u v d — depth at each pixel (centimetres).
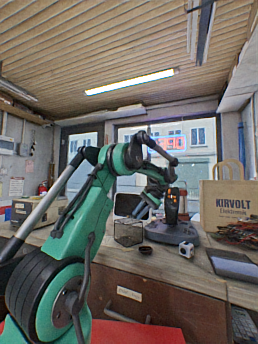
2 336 15.2
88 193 22.0
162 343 30.2
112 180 27.7
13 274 16.1
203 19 96.7
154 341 30.5
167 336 31.5
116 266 43.7
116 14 105.6
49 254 16.8
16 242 18.1
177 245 52.8
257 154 146.4
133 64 150.5
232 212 65.1
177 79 172.6
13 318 15.6
